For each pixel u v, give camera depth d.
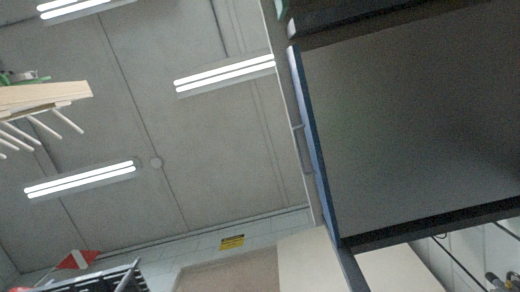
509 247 0.904
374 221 0.641
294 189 2.695
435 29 0.516
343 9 0.484
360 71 0.534
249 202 2.721
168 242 2.713
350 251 0.622
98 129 2.442
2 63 2.246
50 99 1.109
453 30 0.517
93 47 2.233
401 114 0.564
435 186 0.619
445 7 0.641
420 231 0.634
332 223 0.624
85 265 2.495
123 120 2.425
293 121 0.712
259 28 2.236
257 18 2.212
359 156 0.589
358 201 0.623
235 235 2.523
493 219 0.631
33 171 2.540
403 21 0.647
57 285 1.800
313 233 2.095
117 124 2.434
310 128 0.554
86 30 2.193
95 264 2.683
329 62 0.527
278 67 0.670
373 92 0.548
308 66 0.528
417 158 0.596
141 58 2.273
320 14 0.485
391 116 0.565
